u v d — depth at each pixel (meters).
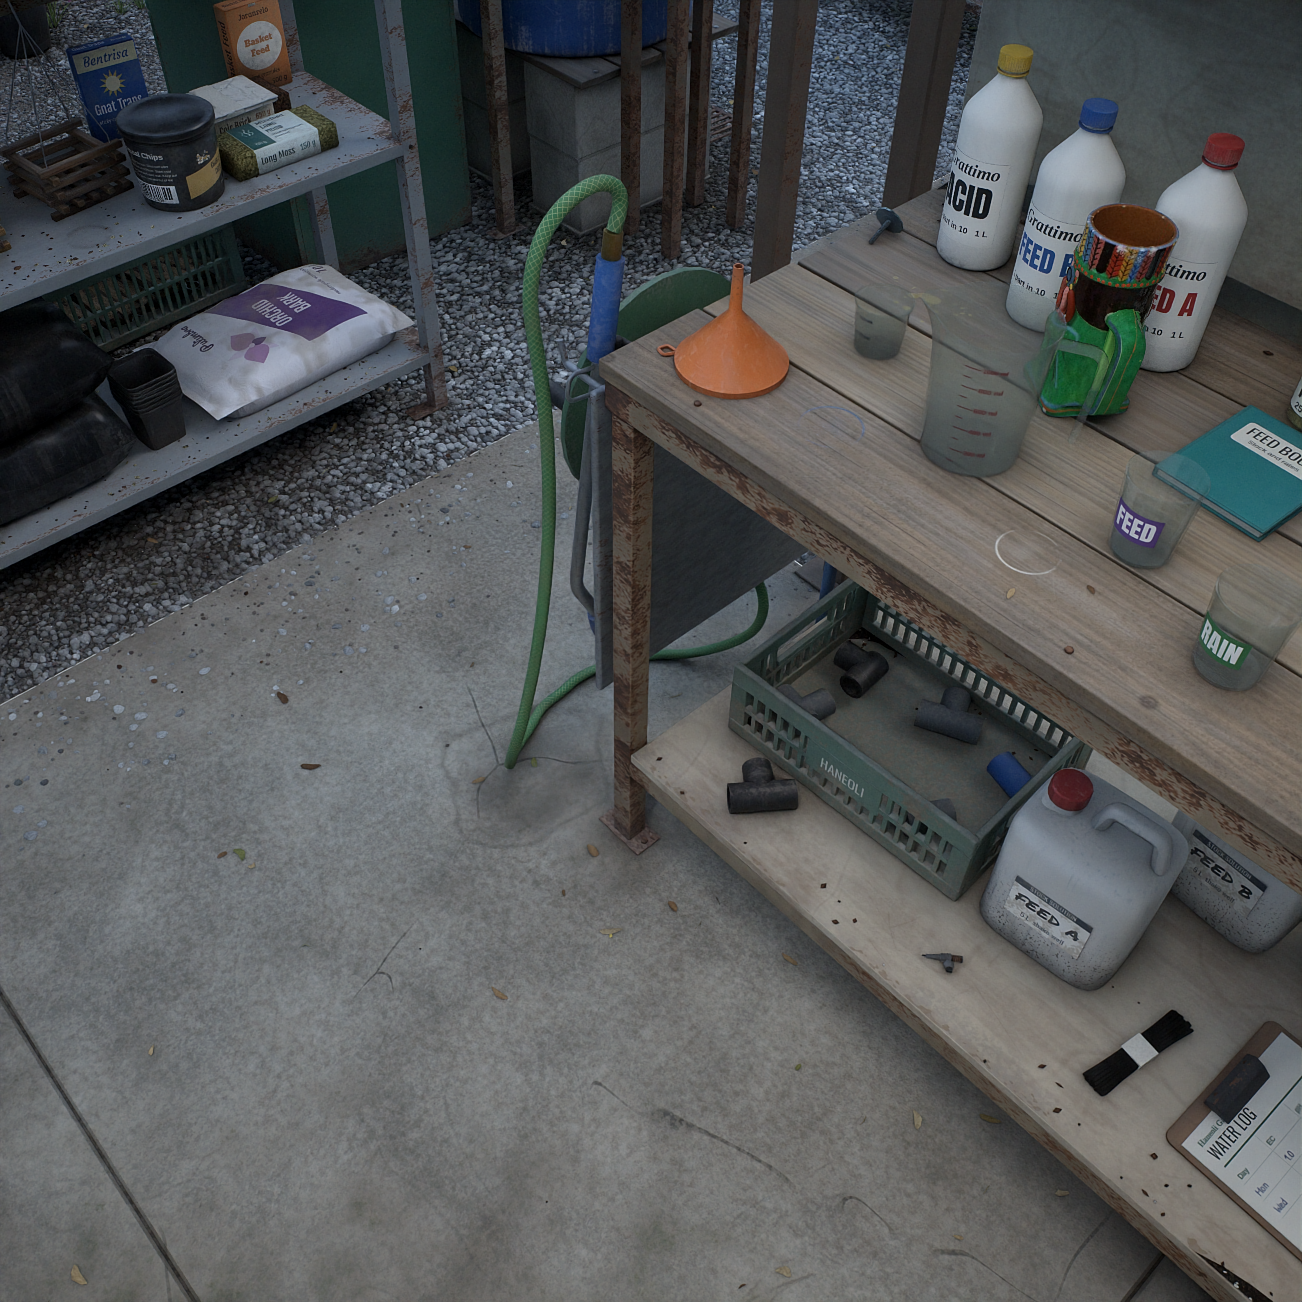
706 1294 1.539
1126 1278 1.555
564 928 1.871
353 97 2.773
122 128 1.995
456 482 2.530
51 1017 1.765
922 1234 1.589
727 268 3.069
